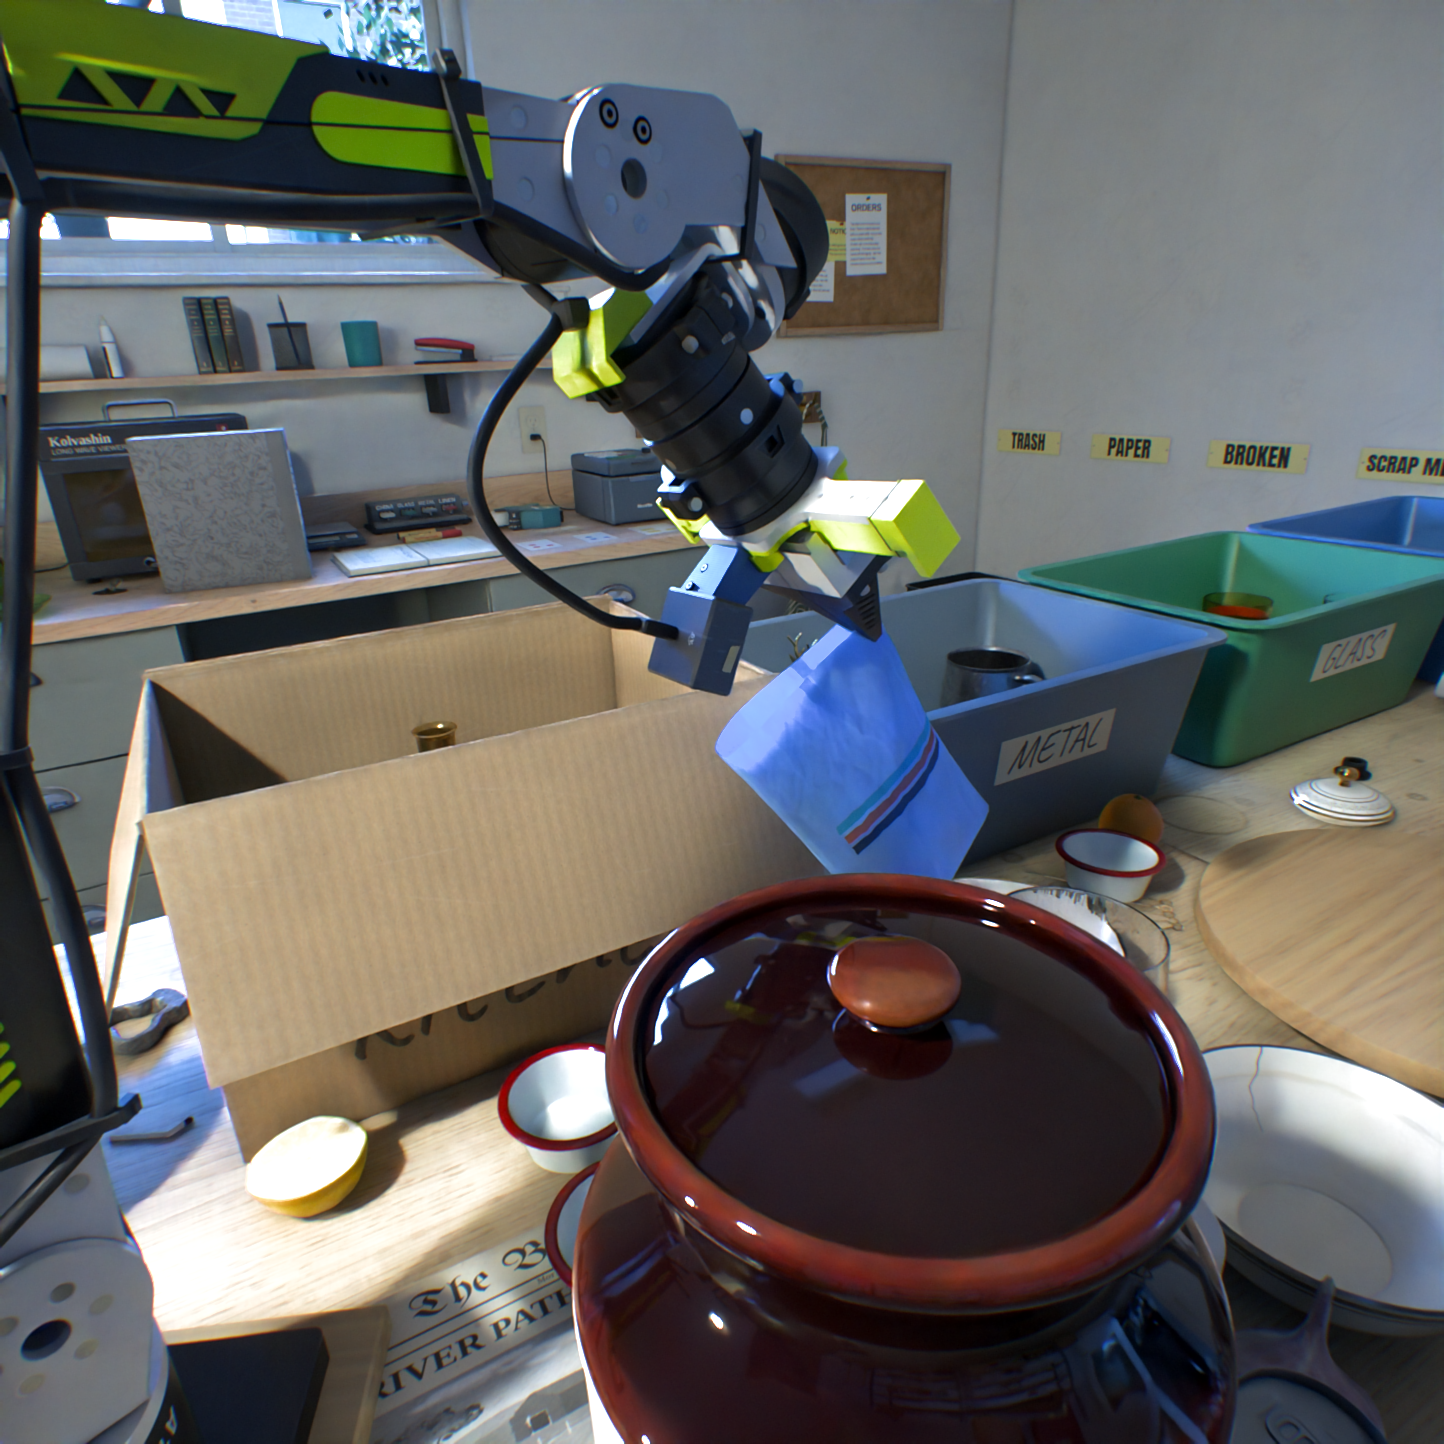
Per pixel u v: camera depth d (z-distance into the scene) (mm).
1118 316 2657
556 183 301
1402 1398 374
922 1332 183
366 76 250
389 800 479
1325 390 2228
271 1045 448
